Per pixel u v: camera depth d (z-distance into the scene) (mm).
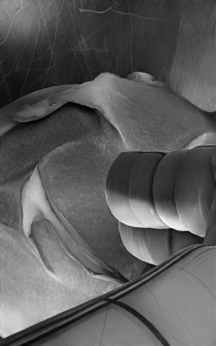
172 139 247
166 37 350
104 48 320
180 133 250
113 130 242
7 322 250
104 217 235
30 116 242
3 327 255
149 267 211
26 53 288
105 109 244
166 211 169
